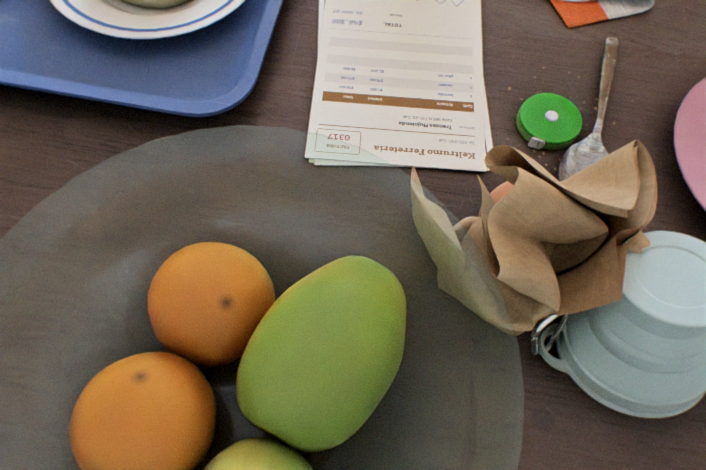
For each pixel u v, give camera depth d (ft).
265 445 0.958
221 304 1.012
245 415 0.984
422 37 1.616
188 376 0.990
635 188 1.065
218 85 1.513
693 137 1.427
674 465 1.134
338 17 1.641
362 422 0.988
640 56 1.621
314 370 0.932
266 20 1.535
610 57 1.595
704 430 1.166
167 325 1.022
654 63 1.611
